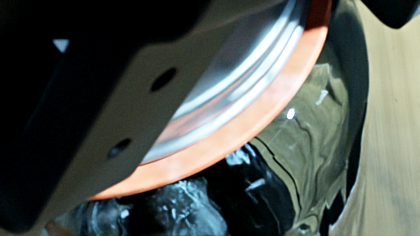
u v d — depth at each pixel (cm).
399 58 31.6
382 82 31.1
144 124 6.7
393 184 28.9
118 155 6.9
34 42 7.7
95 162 6.6
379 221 28.2
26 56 7.5
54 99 6.1
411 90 30.8
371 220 28.3
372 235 28.0
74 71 5.8
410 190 28.6
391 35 32.2
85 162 6.4
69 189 6.7
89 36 5.6
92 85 5.7
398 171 29.1
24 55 7.5
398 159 29.3
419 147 29.5
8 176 6.8
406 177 28.9
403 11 14.3
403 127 30.0
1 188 6.9
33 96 7.3
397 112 30.4
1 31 5.4
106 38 5.5
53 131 6.2
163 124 7.0
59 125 6.1
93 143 6.2
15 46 7.5
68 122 6.0
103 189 7.4
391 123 30.1
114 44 5.4
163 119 6.9
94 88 5.7
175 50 5.8
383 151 29.6
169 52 5.7
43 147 6.4
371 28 32.5
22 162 6.6
